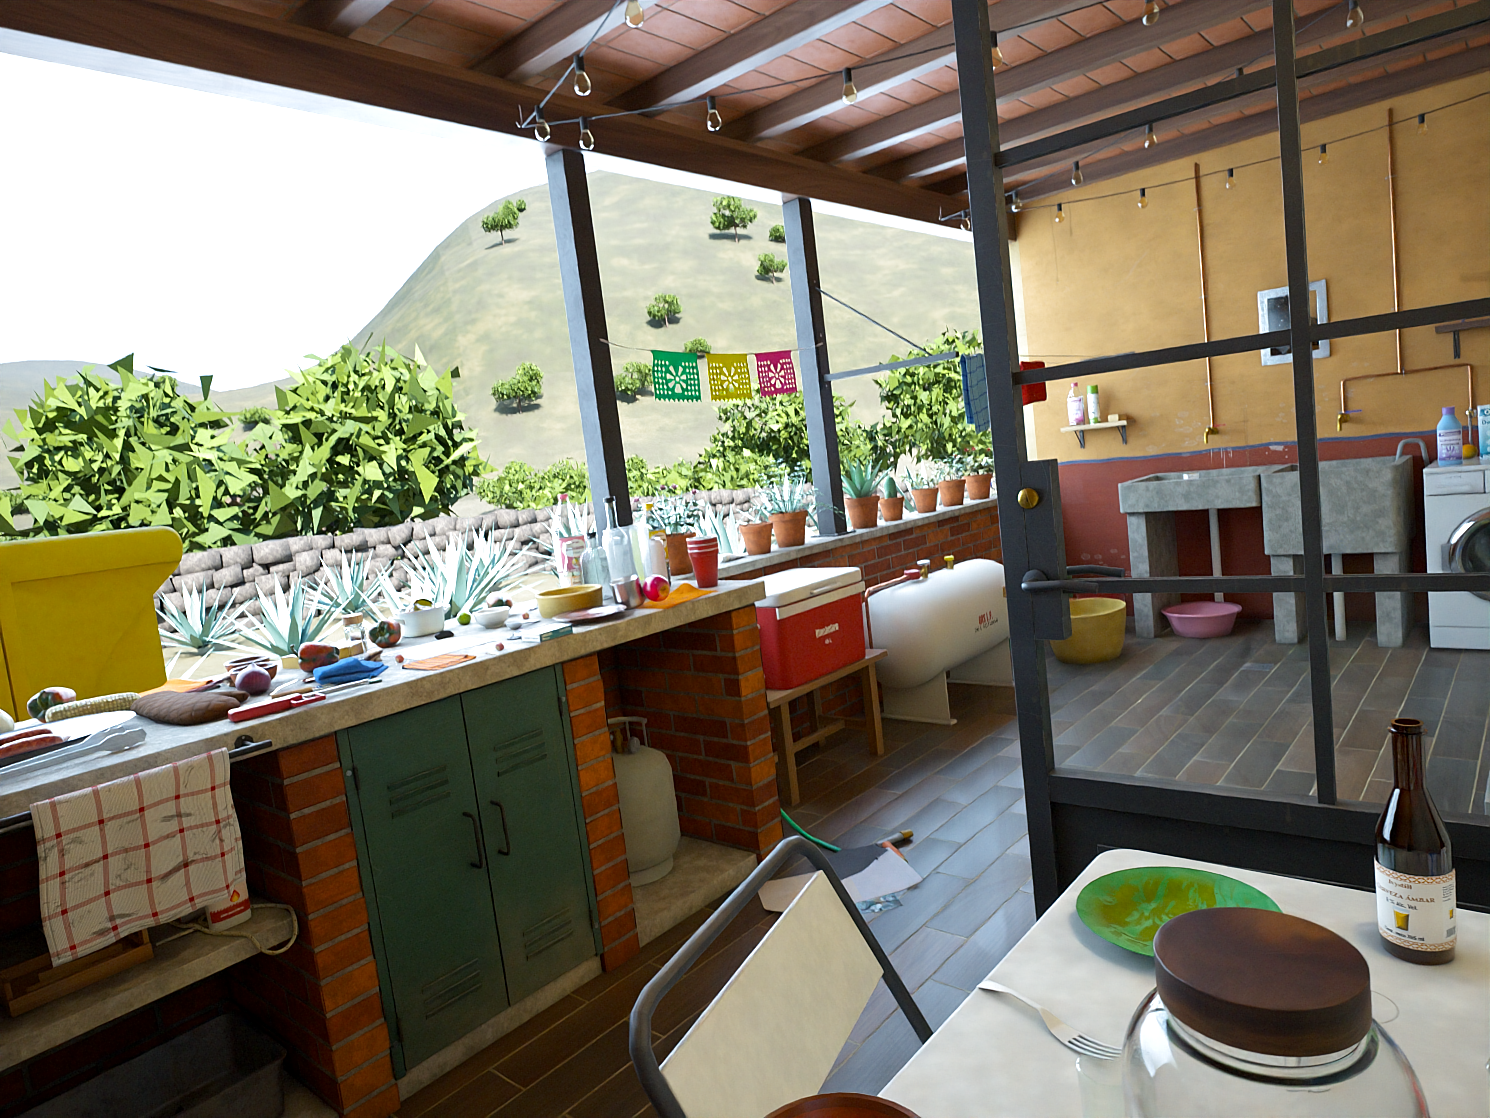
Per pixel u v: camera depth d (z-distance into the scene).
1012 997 0.897
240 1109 1.845
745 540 4.006
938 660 4.016
